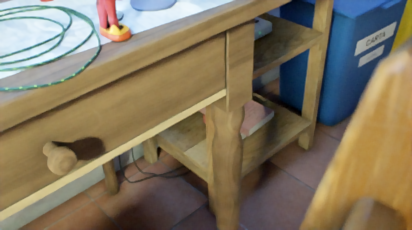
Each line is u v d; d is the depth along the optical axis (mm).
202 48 571
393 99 109
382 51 1509
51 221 1247
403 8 1453
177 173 1387
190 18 499
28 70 416
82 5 541
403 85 106
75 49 444
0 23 505
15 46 457
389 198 124
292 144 1481
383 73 108
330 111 1508
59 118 465
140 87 526
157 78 539
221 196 803
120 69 445
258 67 1063
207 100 628
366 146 122
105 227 1223
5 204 464
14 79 404
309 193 1300
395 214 122
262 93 1735
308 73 1304
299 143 1464
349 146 126
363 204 126
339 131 1528
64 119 470
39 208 1251
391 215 121
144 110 546
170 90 563
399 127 112
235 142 731
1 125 381
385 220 119
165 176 1368
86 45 453
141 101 536
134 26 487
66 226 1231
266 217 1232
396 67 106
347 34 1314
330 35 1356
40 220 1252
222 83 632
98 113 498
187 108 607
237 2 533
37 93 392
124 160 1408
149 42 458
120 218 1247
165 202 1290
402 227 119
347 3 1317
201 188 1331
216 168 769
